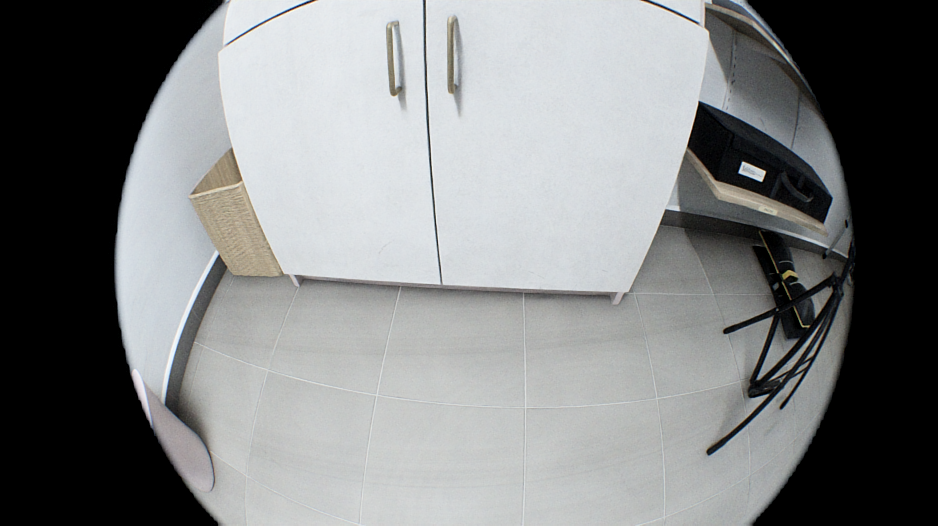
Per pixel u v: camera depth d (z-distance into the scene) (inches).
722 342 27.30
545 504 18.41
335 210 22.96
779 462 14.61
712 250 37.13
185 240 23.74
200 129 22.50
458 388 25.15
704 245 37.73
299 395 23.28
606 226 23.07
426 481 19.61
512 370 26.36
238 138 17.52
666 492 17.61
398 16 12.88
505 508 18.28
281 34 12.26
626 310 30.55
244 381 23.05
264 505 14.84
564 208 22.19
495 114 17.54
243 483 15.61
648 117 16.53
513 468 20.59
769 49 12.13
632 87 15.28
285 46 13.04
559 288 28.27
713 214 37.75
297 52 13.60
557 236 24.06
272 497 15.80
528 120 17.70
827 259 38.52
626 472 19.64
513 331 28.95
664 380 25.09
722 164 22.33
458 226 23.82
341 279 31.86
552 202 21.89
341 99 16.56
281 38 12.49
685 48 12.41
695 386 24.27
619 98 15.96
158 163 15.73
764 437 18.26
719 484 16.53
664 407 23.27
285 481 17.37
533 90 16.28
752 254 37.15
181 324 22.50
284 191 21.53
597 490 18.87
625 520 16.55
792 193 20.94
